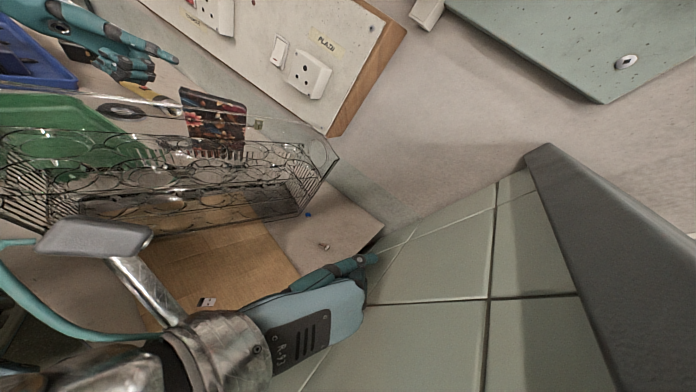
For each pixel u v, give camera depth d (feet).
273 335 0.324
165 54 0.791
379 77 0.954
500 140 0.862
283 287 0.930
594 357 0.212
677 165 0.658
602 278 0.217
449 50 0.771
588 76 0.604
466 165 0.995
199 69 1.582
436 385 0.297
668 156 0.656
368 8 0.702
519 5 0.590
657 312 0.166
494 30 0.644
